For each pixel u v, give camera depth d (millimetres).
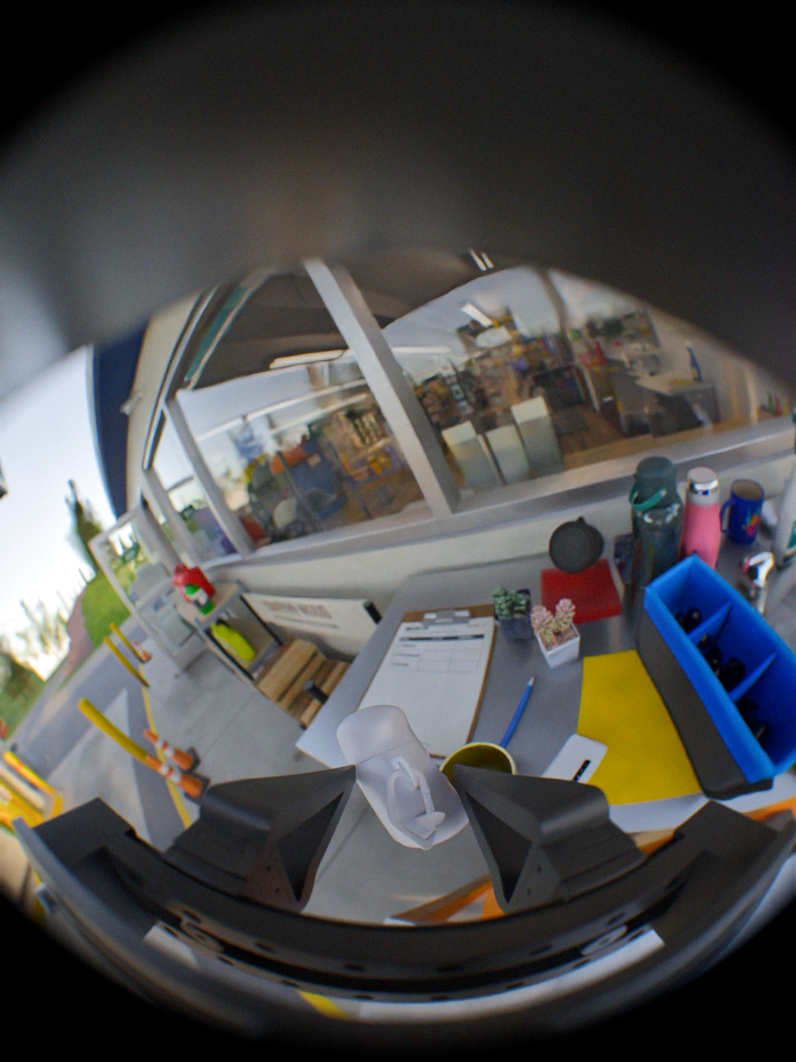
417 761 89
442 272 1979
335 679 1172
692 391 950
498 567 630
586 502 525
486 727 306
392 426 640
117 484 2315
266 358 2242
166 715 1735
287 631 1644
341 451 10235
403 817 64
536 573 546
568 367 4885
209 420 2872
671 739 129
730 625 132
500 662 402
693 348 886
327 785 59
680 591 226
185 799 762
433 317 3051
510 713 309
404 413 611
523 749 247
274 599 1149
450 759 232
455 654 459
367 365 583
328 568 1006
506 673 377
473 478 948
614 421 2895
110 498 2524
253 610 1393
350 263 1341
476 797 59
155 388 1019
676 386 1040
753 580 155
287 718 1478
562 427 4238
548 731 253
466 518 682
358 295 564
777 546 139
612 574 421
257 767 1092
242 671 1222
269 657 2079
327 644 1437
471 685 383
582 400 5305
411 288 2168
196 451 1241
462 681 399
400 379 631
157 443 1503
